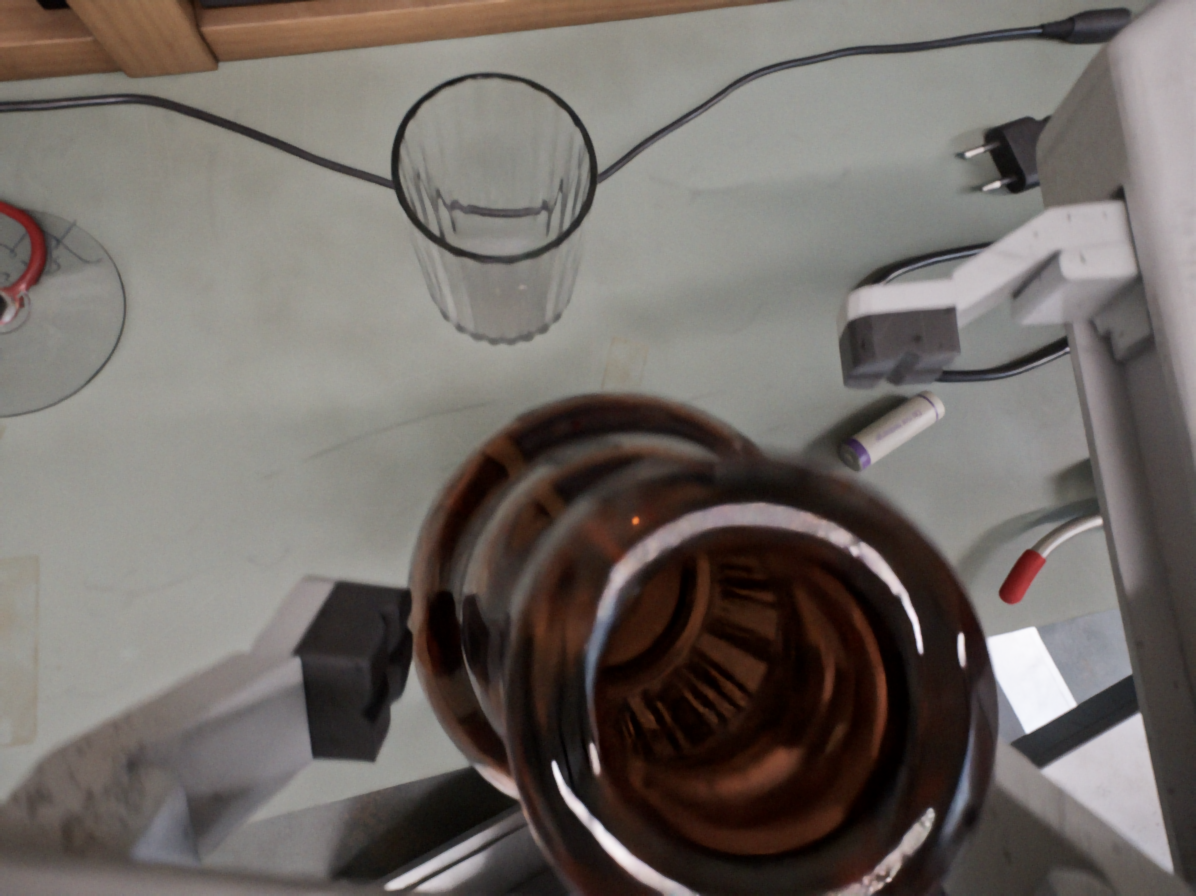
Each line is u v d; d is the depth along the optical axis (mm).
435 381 319
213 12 314
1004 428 344
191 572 295
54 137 319
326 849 1049
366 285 323
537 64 350
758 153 354
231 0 309
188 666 290
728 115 356
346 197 329
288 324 316
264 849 1041
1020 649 1053
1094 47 385
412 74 342
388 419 314
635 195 344
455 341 323
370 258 325
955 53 375
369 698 90
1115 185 130
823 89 364
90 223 314
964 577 330
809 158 357
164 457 302
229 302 315
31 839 64
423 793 1075
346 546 303
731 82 359
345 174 329
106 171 319
